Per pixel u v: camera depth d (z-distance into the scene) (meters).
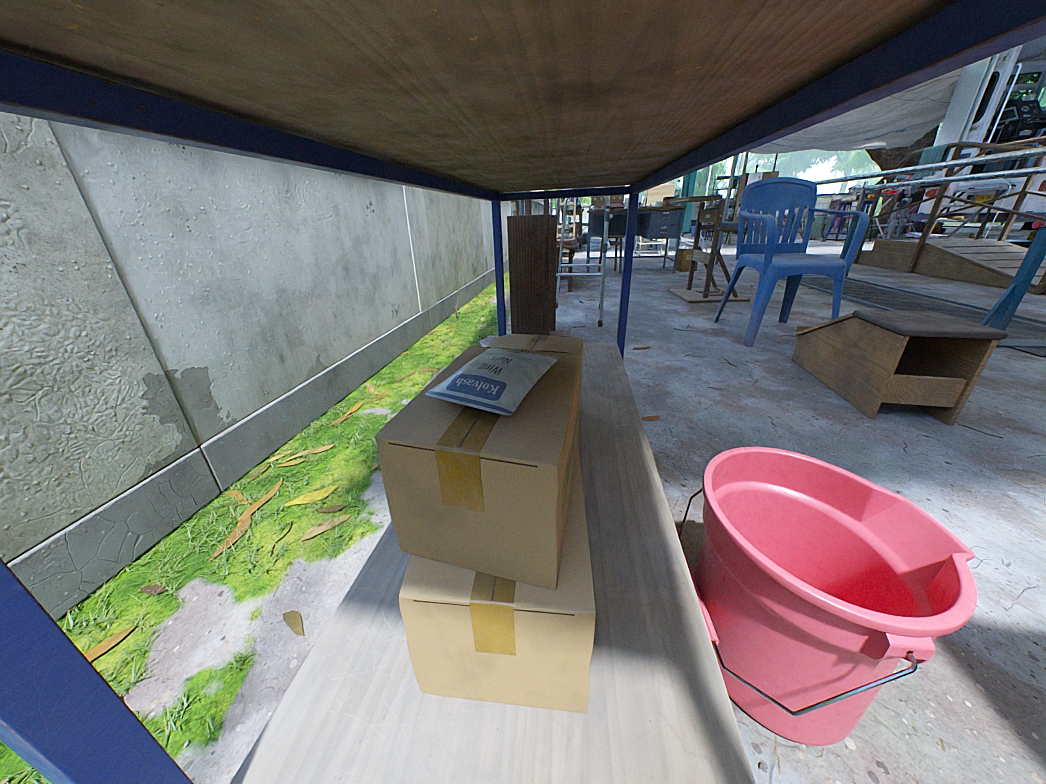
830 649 0.434
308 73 0.247
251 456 1.156
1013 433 1.187
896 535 0.530
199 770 0.519
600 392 1.079
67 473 0.736
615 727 0.372
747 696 0.537
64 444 0.730
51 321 0.706
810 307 2.777
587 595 0.331
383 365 1.945
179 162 0.927
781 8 0.192
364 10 0.178
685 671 0.414
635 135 0.484
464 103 0.323
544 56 0.236
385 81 0.266
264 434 1.203
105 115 0.228
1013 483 0.978
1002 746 0.509
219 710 0.584
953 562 0.434
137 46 0.202
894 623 0.372
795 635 0.454
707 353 1.966
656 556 0.555
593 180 1.066
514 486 0.298
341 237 1.575
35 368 0.687
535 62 0.245
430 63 0.239
